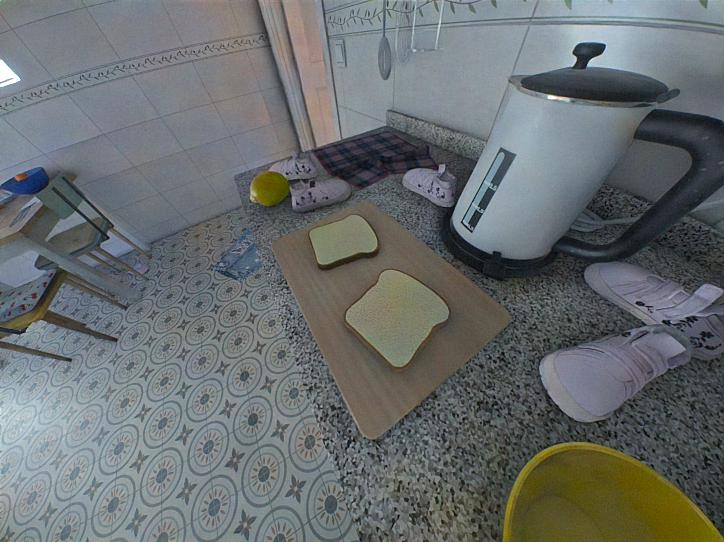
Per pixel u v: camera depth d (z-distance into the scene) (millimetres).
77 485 821
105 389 1081
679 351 164
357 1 607
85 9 943
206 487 801
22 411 1033
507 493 133
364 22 624
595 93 145
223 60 1371
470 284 273
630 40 246
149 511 761
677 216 159
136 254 1821
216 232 1901
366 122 877
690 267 272
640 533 125
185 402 1011
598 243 315
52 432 960
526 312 257
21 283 1546
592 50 157
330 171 549
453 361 216
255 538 702
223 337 1220
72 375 1147
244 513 746
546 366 206
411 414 203
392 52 592
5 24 816
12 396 1090
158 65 1230
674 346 166
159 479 825
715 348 187
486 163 240
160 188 1673
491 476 169
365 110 843
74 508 771
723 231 250
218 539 705
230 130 1665
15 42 876
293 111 1681
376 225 368
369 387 209
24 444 929
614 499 137
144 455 882
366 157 585
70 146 1247
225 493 786
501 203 236
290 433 897
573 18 280
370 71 709
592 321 241
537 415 192
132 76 1202
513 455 176
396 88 646
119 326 1339
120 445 911
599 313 246
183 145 1570
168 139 1499
